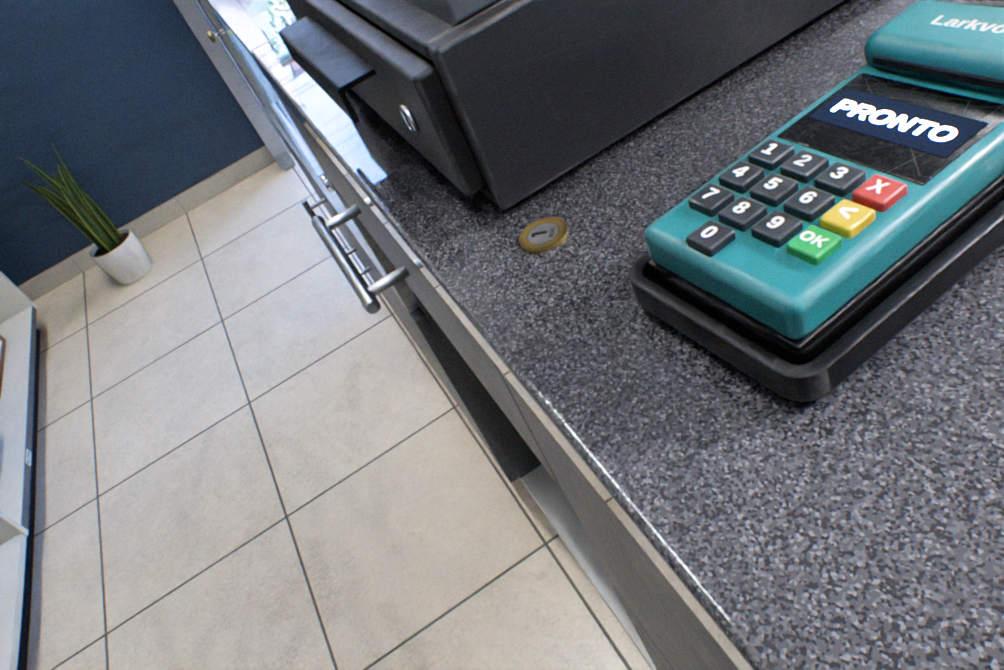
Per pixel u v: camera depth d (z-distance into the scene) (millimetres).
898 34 329
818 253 269
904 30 329
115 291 2580
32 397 2121
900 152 296
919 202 277
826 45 450
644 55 422
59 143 2539
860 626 227
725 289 289
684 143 430
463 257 426
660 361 324
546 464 489
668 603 338
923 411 268
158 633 1504
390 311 1984
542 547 1348
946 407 266
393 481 1571
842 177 292
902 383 278
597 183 432
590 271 381
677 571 259
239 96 2627
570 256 395
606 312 356
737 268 283
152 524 1726
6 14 2317
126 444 1966
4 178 2521
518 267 403
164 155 2699
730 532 261
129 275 2550
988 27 309
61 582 1696
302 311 2118
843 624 229
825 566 243
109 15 2426
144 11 2461
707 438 290
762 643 233
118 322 2425
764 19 445
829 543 247
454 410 1652
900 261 284
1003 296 290
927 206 277
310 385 1880
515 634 1252
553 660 1201
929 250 292
